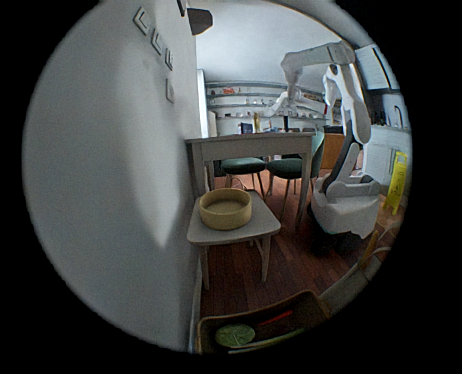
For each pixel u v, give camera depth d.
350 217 0.314
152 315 0.065
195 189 0.798
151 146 0.285
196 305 0.257
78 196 0.072
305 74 2.293
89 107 0.091
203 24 0.739
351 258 0.221
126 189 0.174
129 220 0.162
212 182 1.379
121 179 0.165
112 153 0.148
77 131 0.076
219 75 2.859
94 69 0.077
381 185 0.473
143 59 0.203
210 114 0.999
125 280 0.085
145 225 0.207
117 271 0.083
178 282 0.249
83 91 0.072
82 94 0.072
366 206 0.264
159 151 0.331
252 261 0.572
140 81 0.214
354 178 0.486
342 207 0.369
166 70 0.365
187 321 0.137
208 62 2.155
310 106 0.734
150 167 0.273
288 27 0.843
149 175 0.264
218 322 0.154
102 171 0.123
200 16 0.613
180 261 0.324
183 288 0.259
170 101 0.431
